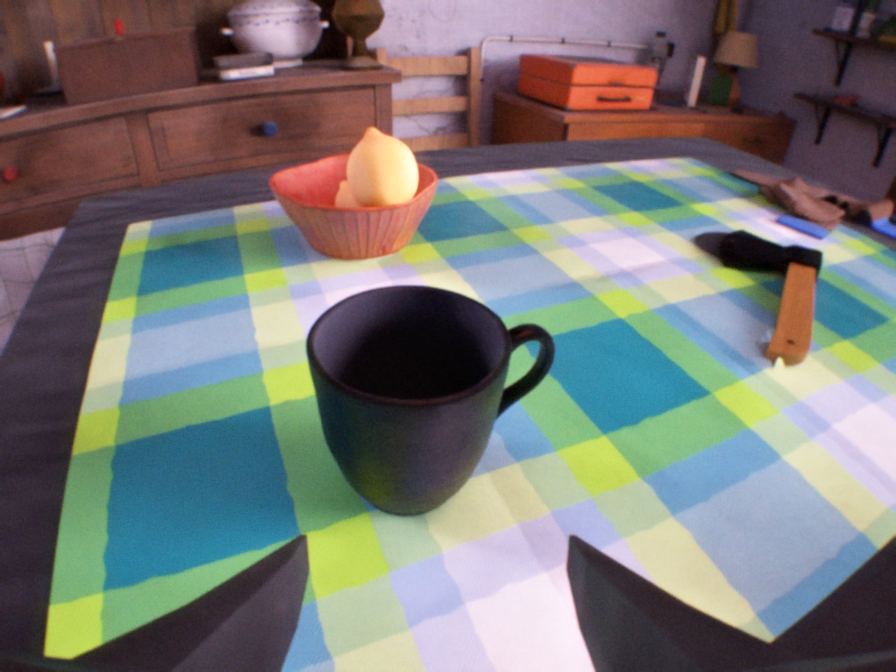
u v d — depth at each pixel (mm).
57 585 202
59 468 258
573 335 378
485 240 511
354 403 182
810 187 747
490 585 217
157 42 910
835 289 458
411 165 406
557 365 348
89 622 190
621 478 268
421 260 471
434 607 209
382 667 187
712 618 74
